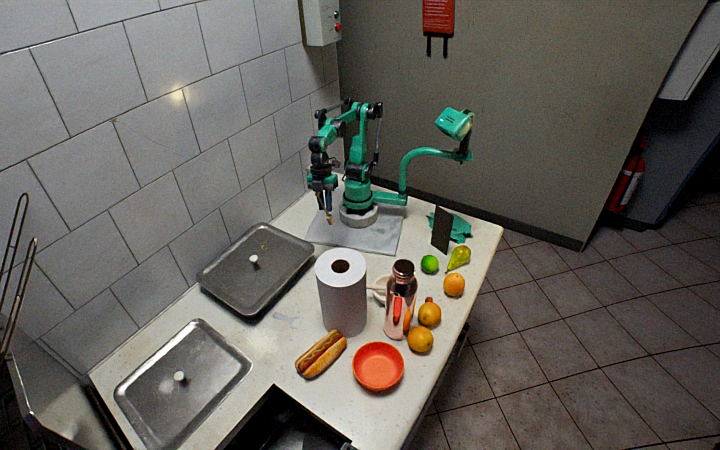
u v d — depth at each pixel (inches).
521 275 78.54
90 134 27.24
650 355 57.22
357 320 32.99
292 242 44.04
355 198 45.97
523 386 56.49
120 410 28.75
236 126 41.01
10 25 20.34
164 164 34.38
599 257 78.75
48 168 24.99
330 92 54.63
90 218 29.10
